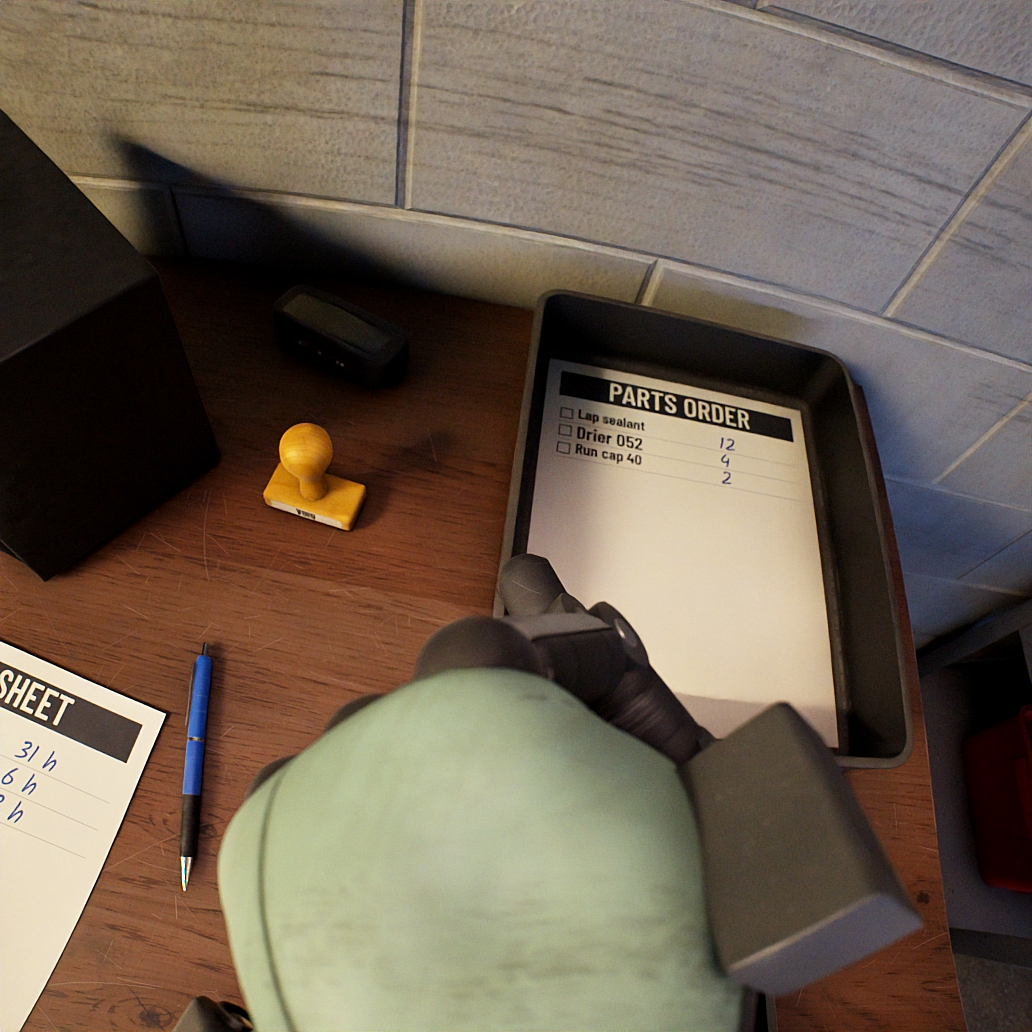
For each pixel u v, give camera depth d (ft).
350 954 0.203
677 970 0.214
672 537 1.502
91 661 1.170
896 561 1.585
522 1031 0.192
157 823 1.046
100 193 1.587
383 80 1.304
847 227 1.476
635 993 0.205
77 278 0.939
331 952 0.205
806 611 1.453
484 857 0.230
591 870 0.232
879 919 0.201
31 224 0.992
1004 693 3.705
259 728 1.170
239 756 1.137
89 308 0.911
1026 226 1.367
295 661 1.248
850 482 1.522
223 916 0.988
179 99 1.352
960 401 1.914
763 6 1.088
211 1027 0.356
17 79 1.318
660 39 1.167
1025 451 2.063
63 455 1.048
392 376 1.591
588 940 0.215
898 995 1.059
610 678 0.408
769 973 0.213
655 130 1.346
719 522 1.542
